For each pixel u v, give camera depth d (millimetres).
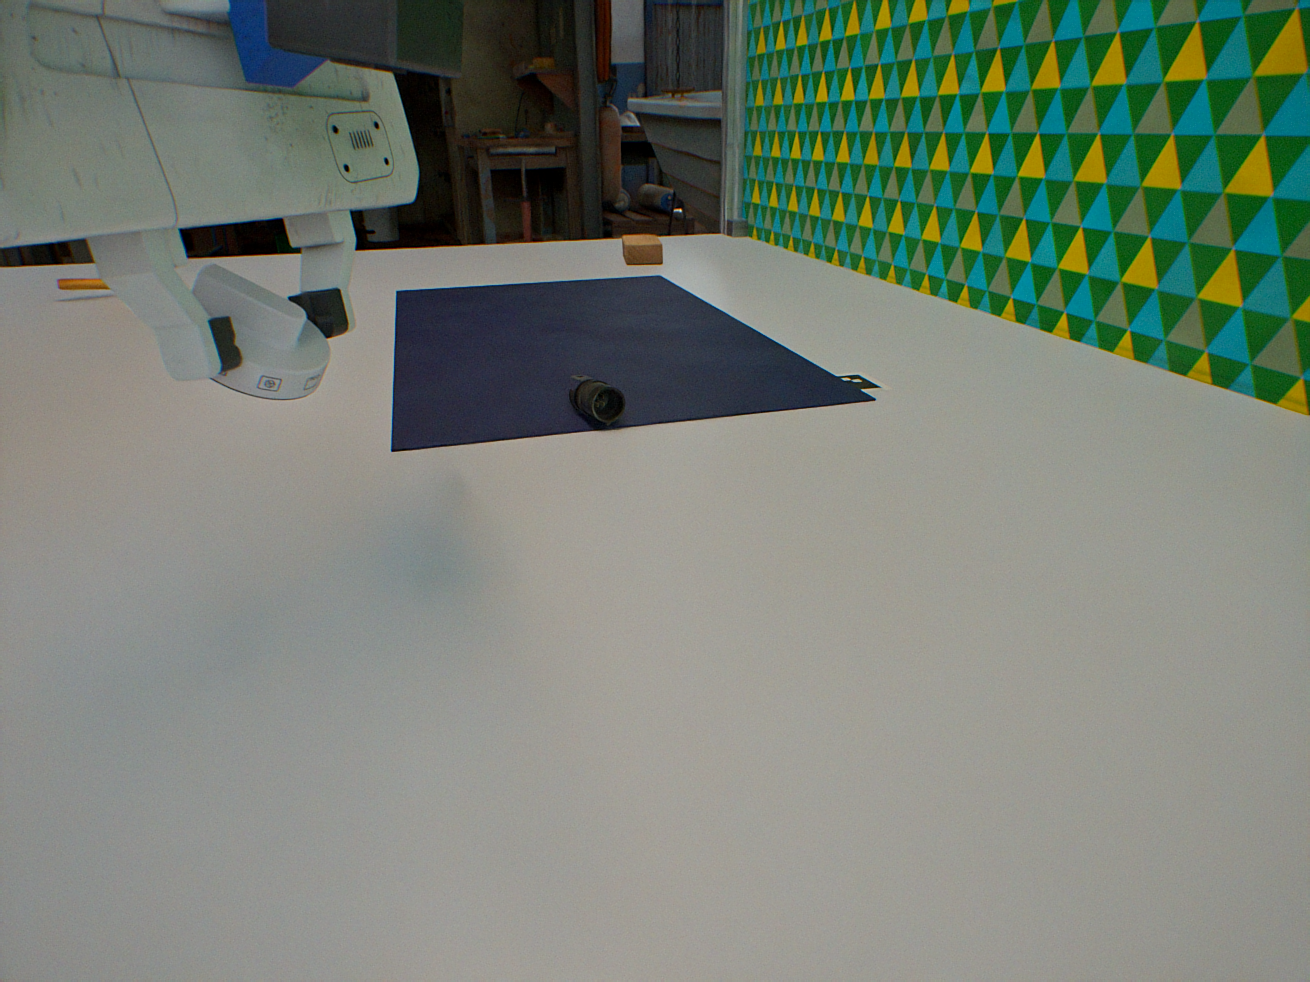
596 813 224
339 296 323
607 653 292
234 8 246
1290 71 503
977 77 774
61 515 402
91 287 914
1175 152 585
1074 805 225
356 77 326
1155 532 373
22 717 264
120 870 209
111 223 221
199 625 312
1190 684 273
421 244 7012
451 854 212
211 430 513
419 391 577
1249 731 252
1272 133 518
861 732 253
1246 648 291
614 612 317
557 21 4666
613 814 224
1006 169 752
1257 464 445
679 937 190
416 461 462
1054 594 325
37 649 298
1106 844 213
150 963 185
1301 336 516
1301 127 501
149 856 213
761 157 1266
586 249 1241
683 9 8631
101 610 322
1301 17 493
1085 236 673
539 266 1097
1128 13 608
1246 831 216
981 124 777
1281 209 518
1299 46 496
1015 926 192
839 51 1008
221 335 267
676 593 329
